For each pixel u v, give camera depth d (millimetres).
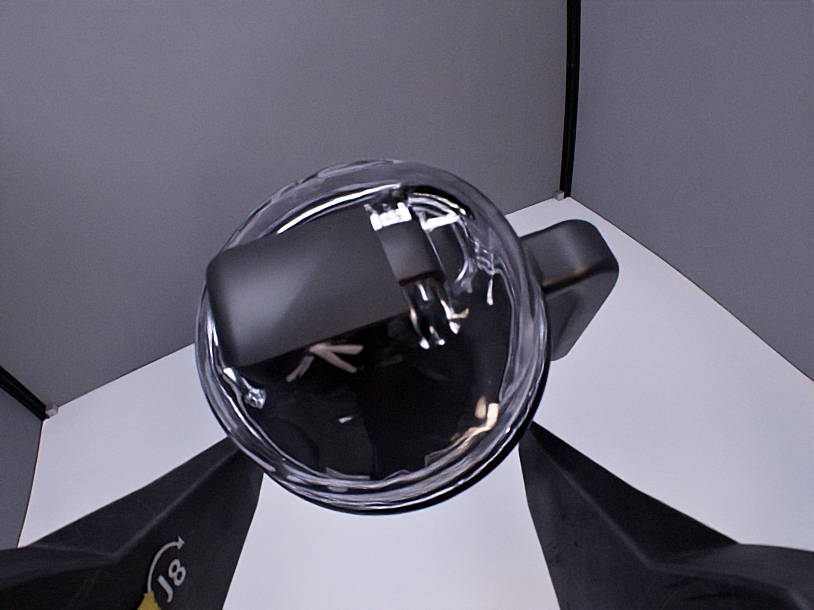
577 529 71
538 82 764
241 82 541
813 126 428
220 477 81
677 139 634
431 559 466
